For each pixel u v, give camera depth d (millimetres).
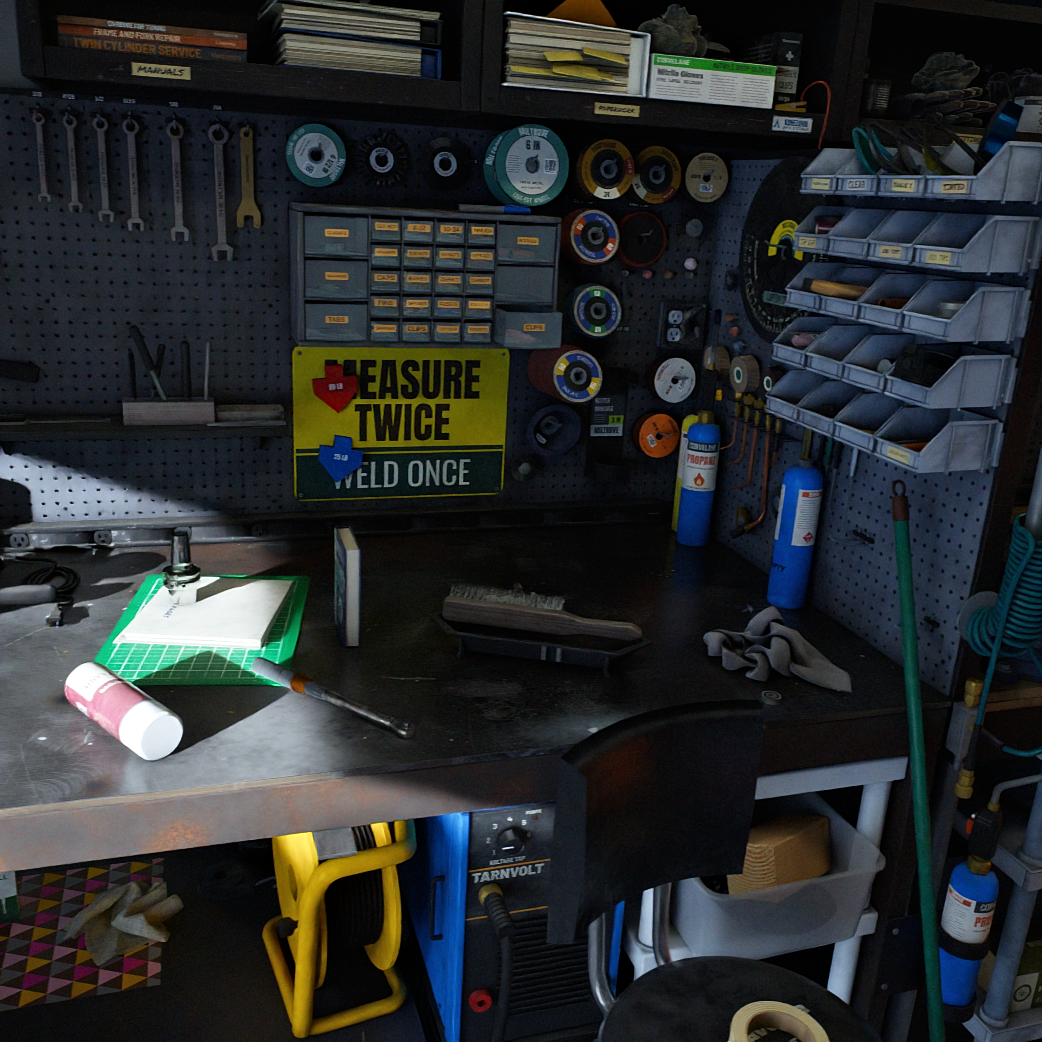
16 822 1220
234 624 1695
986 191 1360
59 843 1245
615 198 2175
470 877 1491
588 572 2073
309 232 2008
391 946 1595
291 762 1339
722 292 2252
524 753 1404
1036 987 2000
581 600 1928
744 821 1352
